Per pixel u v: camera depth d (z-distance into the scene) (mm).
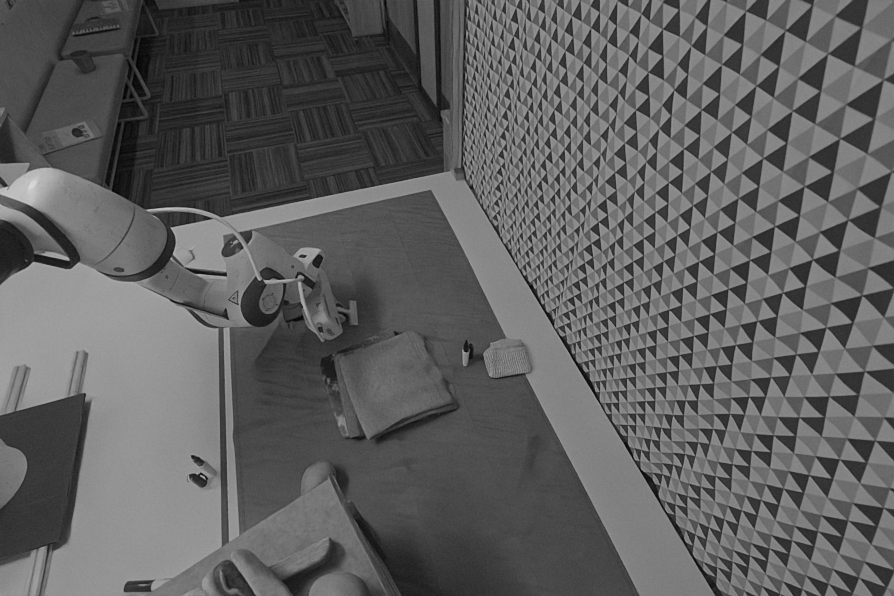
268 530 581
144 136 3128
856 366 436
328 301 1019
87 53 2775
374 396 929
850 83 381
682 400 703
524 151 1008
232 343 1042
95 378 980
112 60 2933
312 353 1029
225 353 1026
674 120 574
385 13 4008
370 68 3851
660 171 622
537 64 859
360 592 499
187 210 732
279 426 910
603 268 827
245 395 959
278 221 1313
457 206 1370
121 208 622
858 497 470
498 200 1245
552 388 984
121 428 910
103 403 943
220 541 784
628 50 624
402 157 3023
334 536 578
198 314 860
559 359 1031
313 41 4181
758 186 485
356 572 553
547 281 1068
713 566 741
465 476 861
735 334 571
